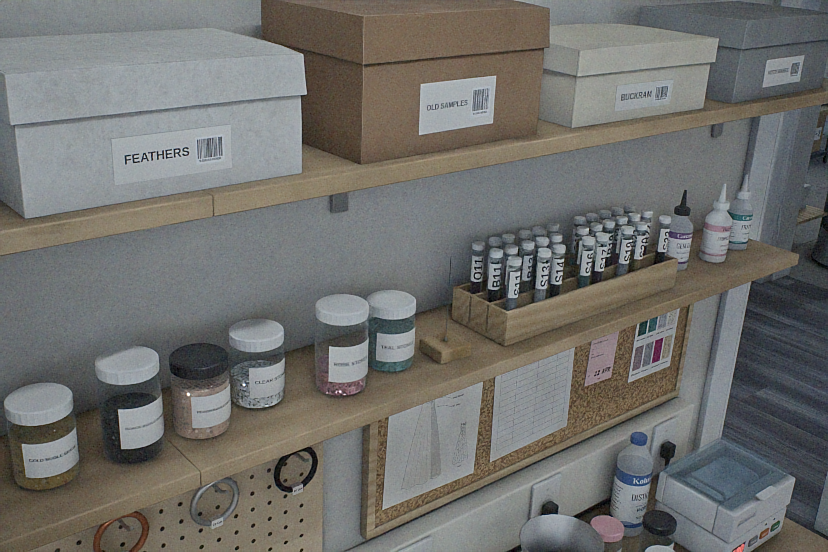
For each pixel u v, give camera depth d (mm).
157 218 792
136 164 786
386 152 951
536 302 1295
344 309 1097
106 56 786
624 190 1596
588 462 1714
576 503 1732
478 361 1231
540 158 1433
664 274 1471
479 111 1022
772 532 1747
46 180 741
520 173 1415
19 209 746
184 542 1187
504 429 1569
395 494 1443
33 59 756
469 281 1419
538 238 1337
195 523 1188
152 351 976
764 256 1660
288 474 1264
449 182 1326
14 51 787
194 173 824
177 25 996
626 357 1741
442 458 1488
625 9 1449
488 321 1289
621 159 1563
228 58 805
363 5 965
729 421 3695
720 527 1642
